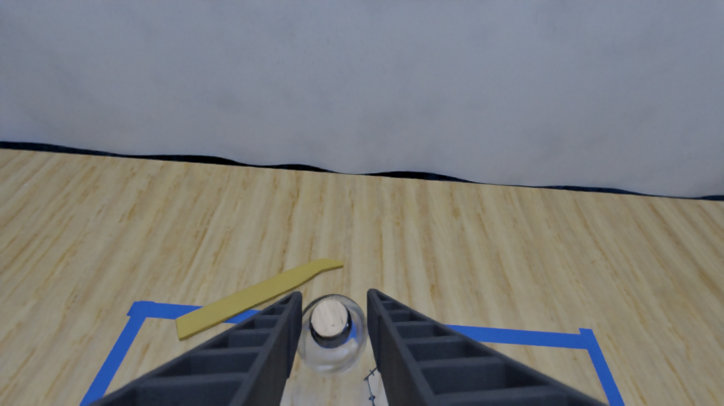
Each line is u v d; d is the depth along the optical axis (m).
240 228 0.378
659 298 0.357
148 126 0.420
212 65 0.350
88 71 0.359
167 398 0.067
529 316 0.330
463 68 0.355
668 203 0.472
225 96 0.378
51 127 0.426
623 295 0.356
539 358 0.301
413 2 0.301
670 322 0.338
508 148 0.420
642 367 0.303
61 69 0.357
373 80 0.354
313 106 0.389
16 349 0.271
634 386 0.290
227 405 0.068
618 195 0.476
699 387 0.294
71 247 0.342
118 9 0.316
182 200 0.400
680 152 0.424
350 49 0.327
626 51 0.324
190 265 0.339
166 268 0.334
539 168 0.447
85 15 0.318
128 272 0.328
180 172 0.435
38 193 0.390
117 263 0.334
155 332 0.289
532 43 0.323
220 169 0.445
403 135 0.424
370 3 0.296
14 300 0.299
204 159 0.587
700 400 0.287
